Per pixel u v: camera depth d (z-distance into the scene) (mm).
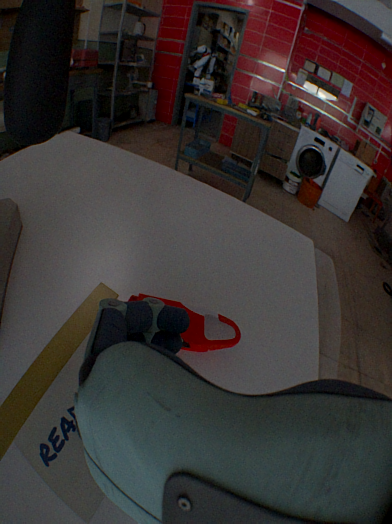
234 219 282
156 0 2587
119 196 254
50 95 80
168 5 2738
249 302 192
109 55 2480
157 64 3423
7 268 134
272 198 2635
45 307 134
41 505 54
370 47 2665
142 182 290
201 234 242
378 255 2568
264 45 2666
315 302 213
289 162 2951
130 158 338
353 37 2745
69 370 112
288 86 3947
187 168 2581
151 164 338
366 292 1825
